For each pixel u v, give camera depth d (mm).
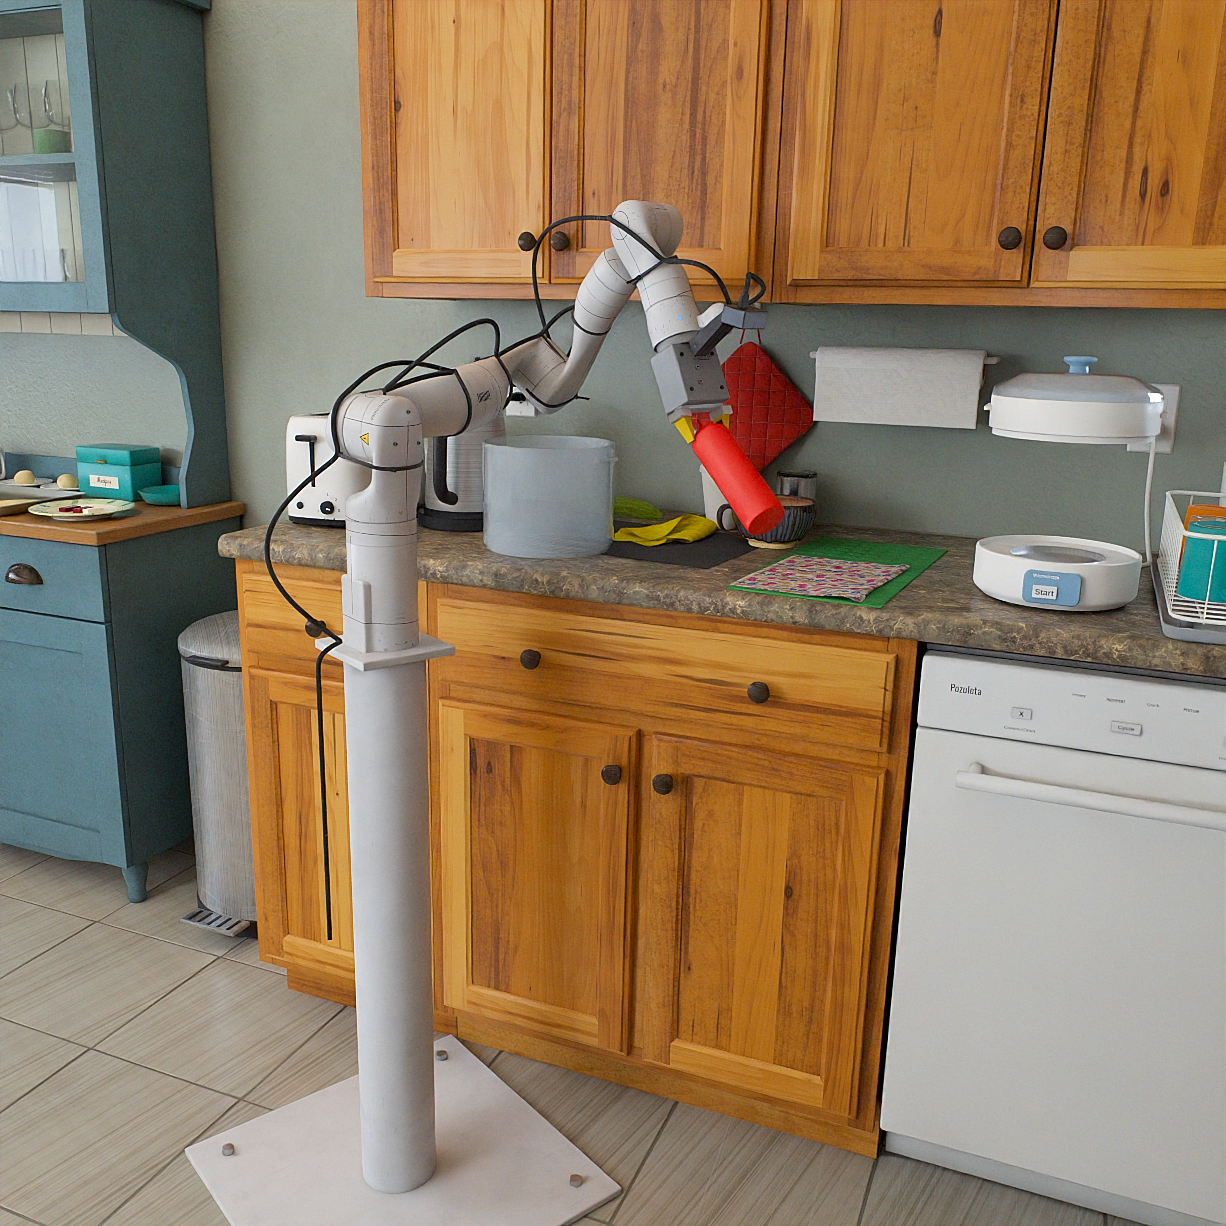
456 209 1972
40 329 2796
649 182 1832
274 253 2509
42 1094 1923
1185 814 1391
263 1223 1645
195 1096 1927
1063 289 1646
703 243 1820
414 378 1520
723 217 1794
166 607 2503
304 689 1935
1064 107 1578
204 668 2288
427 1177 1730
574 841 1800
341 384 2516
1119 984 1527
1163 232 1571
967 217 1662
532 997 1900
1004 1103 1628
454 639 1795
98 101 2223
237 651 2265
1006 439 2007
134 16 2276
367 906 1595
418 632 1550
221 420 2634
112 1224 1653
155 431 2749
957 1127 1665
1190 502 1746
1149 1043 1529
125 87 2275
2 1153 1787
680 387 1538
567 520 2144
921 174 1674
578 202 1879
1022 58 1584
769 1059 1749
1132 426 1453
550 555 1827
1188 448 1900
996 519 2043
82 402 2819
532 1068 2017
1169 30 1517
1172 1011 1508
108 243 2283
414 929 1615
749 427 2146
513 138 1904
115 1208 1683
